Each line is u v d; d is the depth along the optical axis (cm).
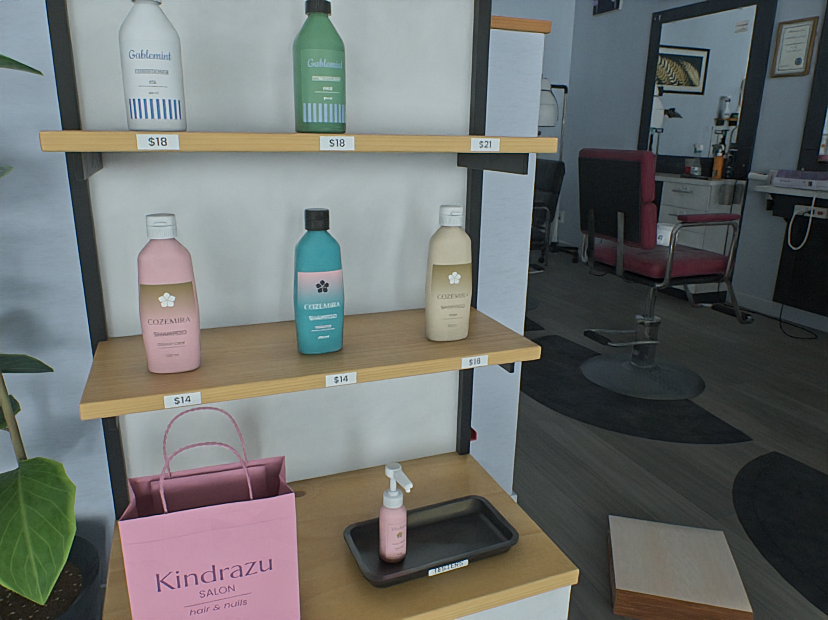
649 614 145.8
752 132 401.5
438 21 93.0
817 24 357.0
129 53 64.5
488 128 147.9
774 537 176.3
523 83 148.1
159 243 70.9
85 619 112.9
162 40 64.9
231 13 82.4
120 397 68.1
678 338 353.4
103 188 82.5
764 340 352.3
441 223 84.5
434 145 73.1
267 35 84.8
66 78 76.1
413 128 96.1
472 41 95.8
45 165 116.3
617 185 253.6
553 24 562.0
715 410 260.6
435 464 111.3
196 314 74.6
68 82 76.2
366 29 89.4
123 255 85.6
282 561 68.8
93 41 77.5
